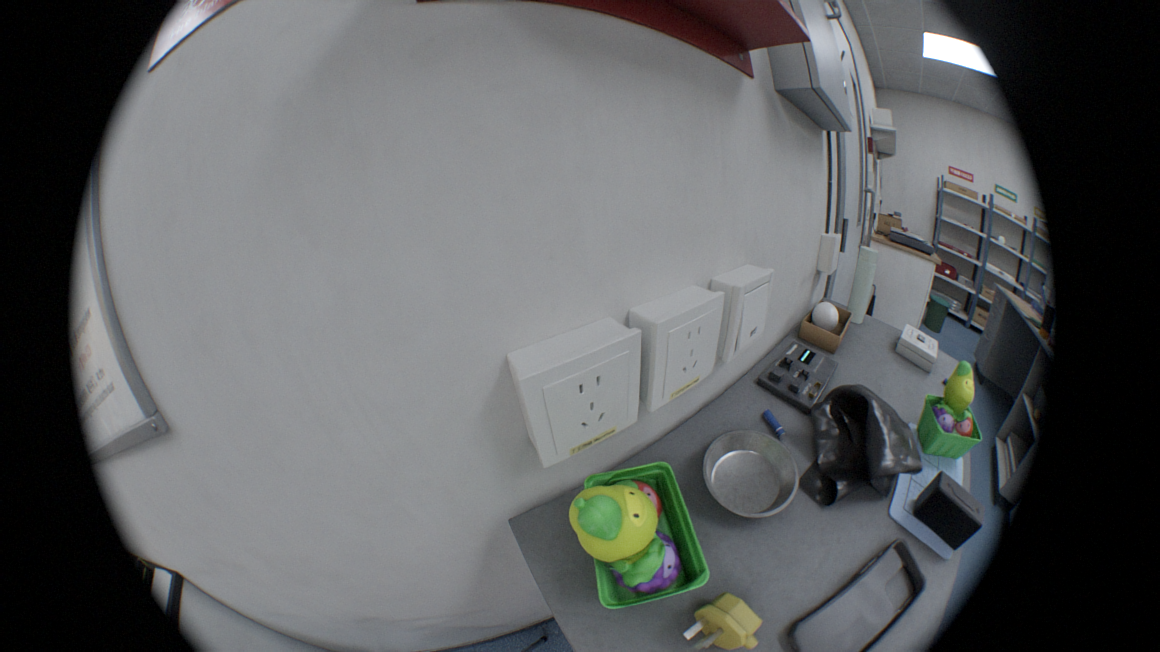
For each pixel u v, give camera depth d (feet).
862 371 0.919
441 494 0.641
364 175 0.349
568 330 0.641
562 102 0.449
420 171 0.392
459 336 0.527
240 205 0.238
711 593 0.422
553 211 0.526
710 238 0.770
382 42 0.260
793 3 0.369
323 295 0.376
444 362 0.529
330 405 0.434
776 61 0.626
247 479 0.337
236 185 0.220
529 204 0.500
